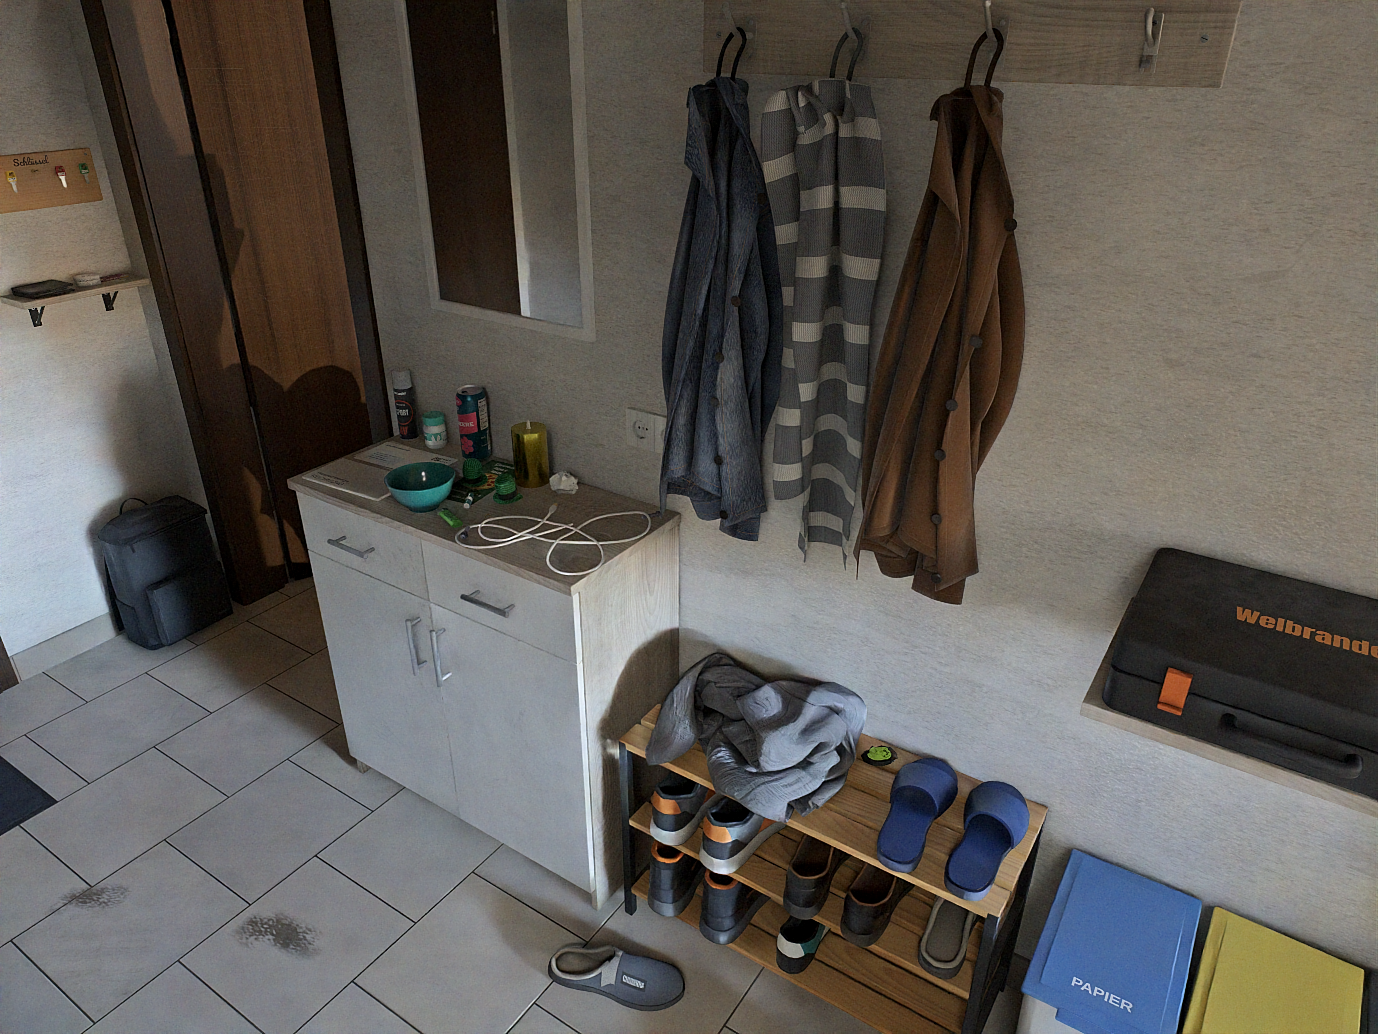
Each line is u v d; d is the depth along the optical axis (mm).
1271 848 1534
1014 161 1355
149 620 2916
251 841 2295
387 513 1949
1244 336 1279
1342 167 1153
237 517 3105
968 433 1414
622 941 2047
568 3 1642
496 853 2263
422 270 2124
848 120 1358
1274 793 1496
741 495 1682
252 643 3029
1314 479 1298
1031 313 1423
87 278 2636
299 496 2113
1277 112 1167
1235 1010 1412
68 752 2573
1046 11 1247
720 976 1972
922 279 1348
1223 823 1564
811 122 1396
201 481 3084
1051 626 1600
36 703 2759
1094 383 1411
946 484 1425
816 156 1415
